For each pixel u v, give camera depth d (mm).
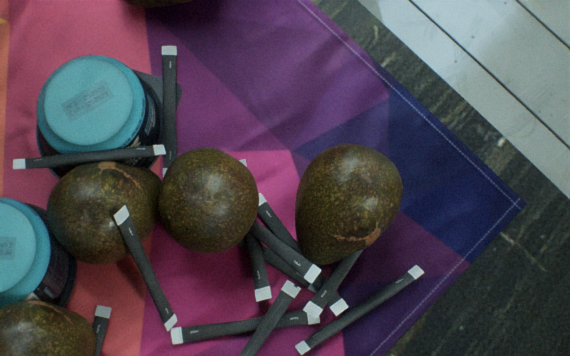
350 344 709
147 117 711
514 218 737
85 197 649
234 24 776
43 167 675
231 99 759
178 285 719
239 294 718
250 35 773
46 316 637
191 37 772
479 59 1605
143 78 761
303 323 707
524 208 739
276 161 746
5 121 751
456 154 749
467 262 727
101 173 663
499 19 1625
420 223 734
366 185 658
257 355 706
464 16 1626
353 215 659
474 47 1611
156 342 707
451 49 1609
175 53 764
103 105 692
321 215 665
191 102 757
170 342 707
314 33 775
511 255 729
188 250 726
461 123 757
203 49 770
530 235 734
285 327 712
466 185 743
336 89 762
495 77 1598
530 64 1604
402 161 747
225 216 649
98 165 673
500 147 752
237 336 709
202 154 667
